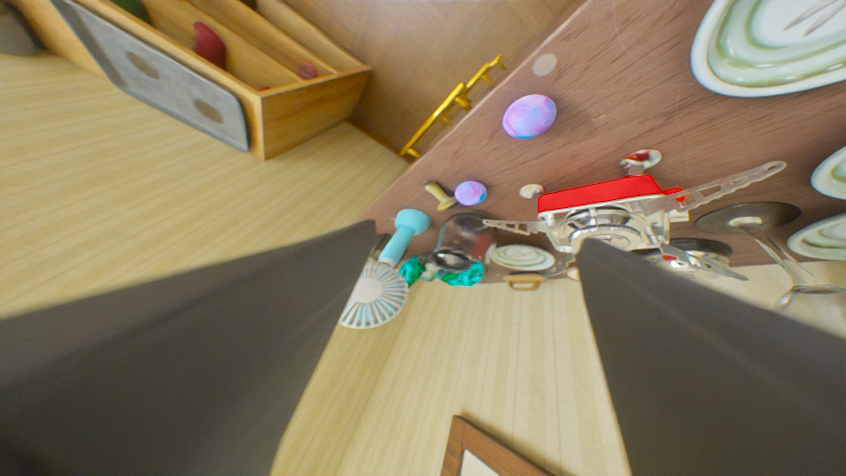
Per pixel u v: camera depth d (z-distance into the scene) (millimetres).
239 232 578
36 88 490
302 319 50
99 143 507
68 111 502
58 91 508
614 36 120
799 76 105
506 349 393
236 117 548
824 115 125
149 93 557
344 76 688
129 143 537
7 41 458
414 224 322
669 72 127
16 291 366
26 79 488
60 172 453
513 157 205
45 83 502
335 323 64
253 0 675
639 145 166
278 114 572
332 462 480
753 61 109
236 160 657
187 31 537
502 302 476
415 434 405
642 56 124
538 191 227
